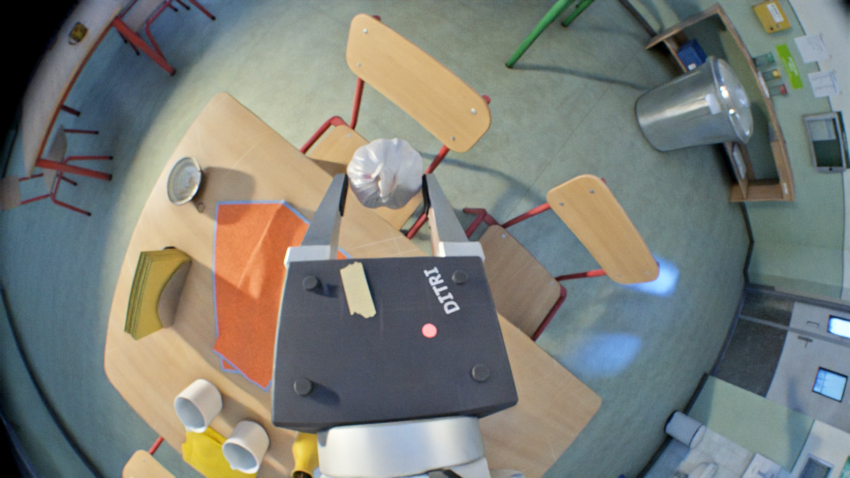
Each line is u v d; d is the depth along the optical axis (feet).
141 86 1.618
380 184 0.484
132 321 0.754
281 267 1.325
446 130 1.537
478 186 3.706
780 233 5.310
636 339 5.069
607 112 4.171
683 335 5.730
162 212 1.014
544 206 2.021
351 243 1.427
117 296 0.912
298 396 0.236
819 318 3.592
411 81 1.299
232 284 1.245
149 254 0.783
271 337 1.351
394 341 0.295
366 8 2.764
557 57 3.748
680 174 4.993
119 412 2.137
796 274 4.548
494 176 3.748
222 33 2.062
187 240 1.112
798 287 4.561
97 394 1.850
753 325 6.319
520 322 2.748
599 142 4.185
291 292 0.296
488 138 3.645
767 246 6.115
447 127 1.510
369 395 0.257
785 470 2.315
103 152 1.532
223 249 1.202
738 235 6.491
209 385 1.182
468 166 3.628
